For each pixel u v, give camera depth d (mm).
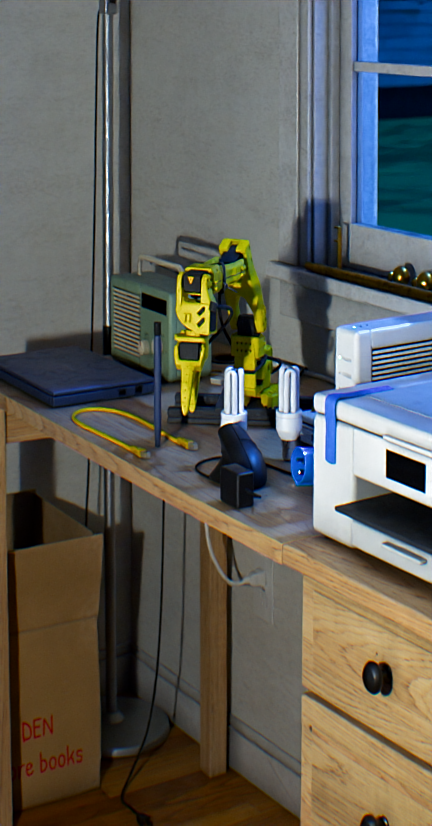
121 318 3072
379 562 1991
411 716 1856
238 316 2627
